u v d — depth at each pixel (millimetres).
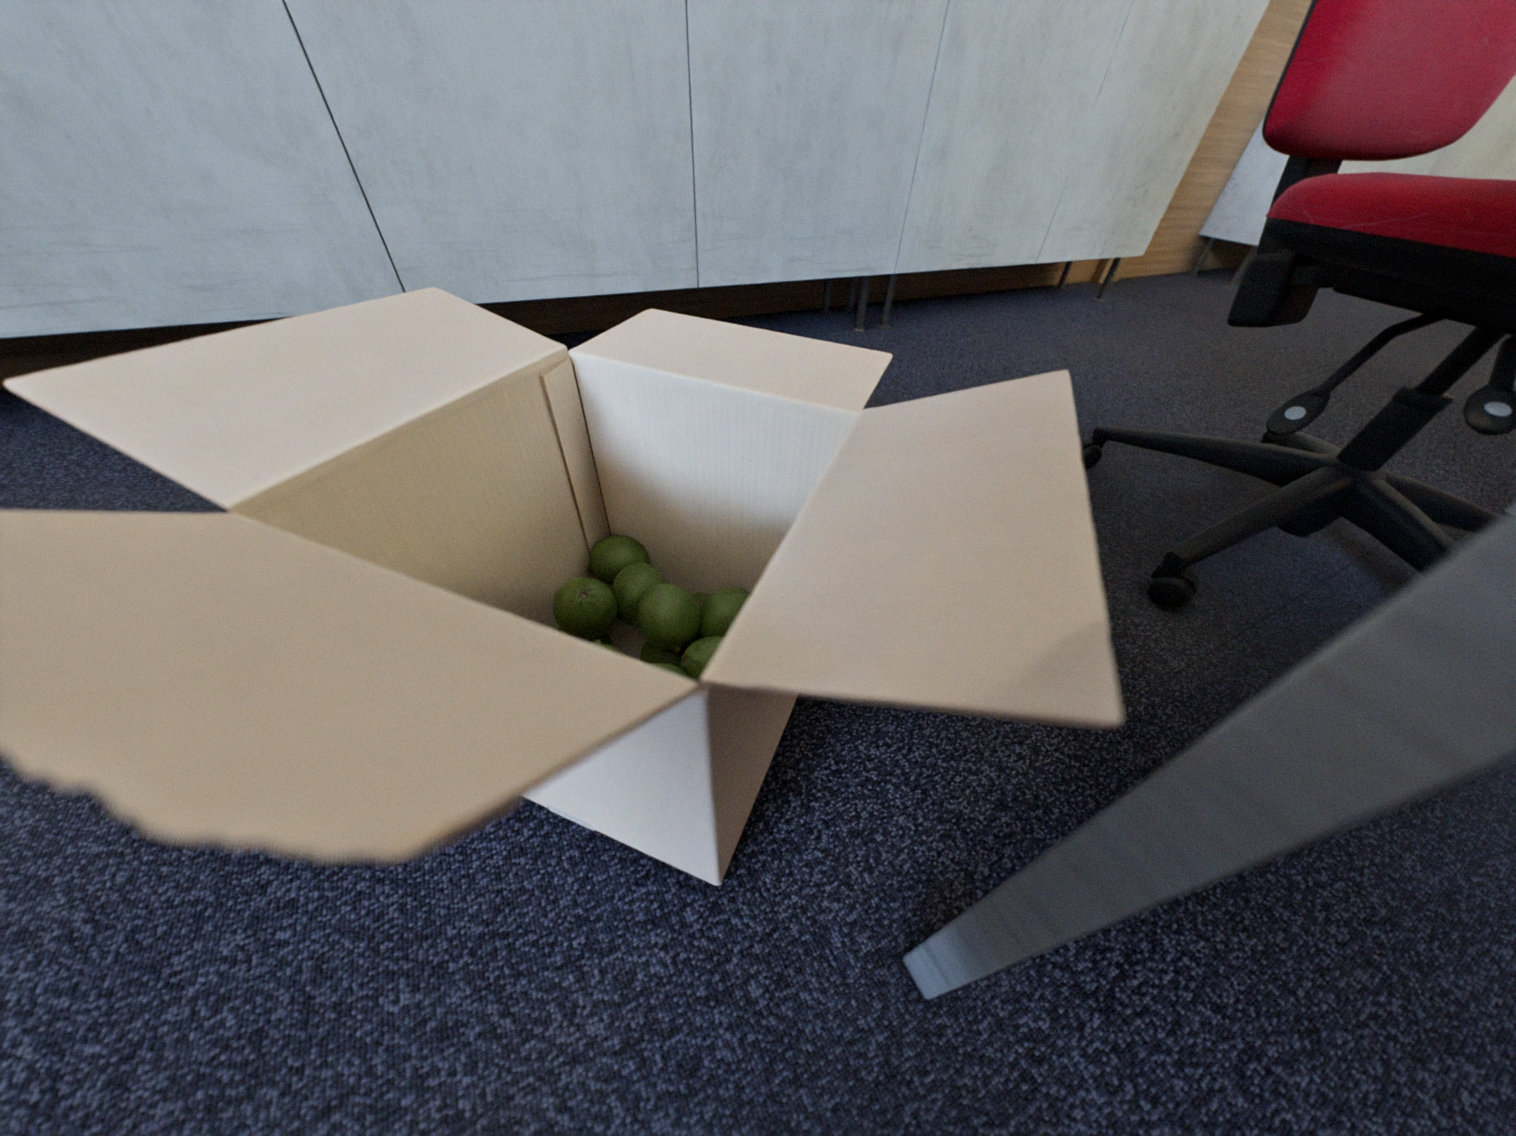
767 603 236
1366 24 518
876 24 1011
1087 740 545
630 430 507
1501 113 2407
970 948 290
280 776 96
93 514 223
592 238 1015
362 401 349
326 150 780
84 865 407
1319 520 760
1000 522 227
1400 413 661
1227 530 677
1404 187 498
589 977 375
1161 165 1606
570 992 368
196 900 395
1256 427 1177
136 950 371
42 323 757
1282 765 125
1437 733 100
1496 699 92
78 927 378
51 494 744
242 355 342
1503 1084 361
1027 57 1193
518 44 804
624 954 386
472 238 928
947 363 1366
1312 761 119
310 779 97
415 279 927
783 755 512
